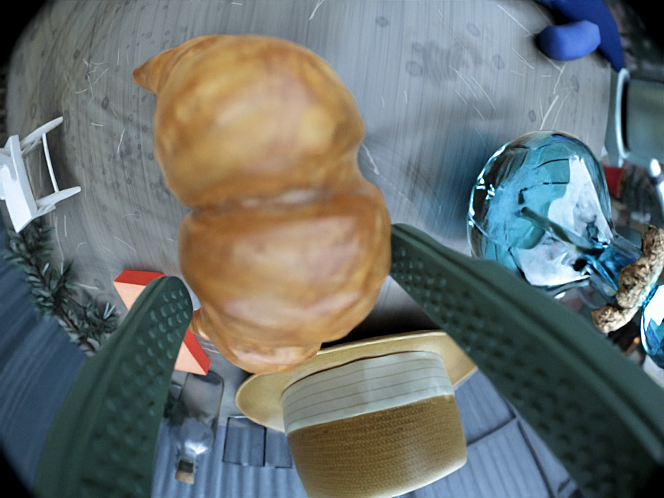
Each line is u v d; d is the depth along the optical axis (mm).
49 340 121
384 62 51
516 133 66
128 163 55
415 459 77
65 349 162
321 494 77
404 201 83
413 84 56
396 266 62
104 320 86
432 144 70
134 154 54
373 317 121
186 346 103
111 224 66
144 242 76
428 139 69
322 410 118
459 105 61
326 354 133
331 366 139
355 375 128
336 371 135
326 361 138
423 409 104
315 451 100
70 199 51
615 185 384
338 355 135
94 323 87
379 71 53
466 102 60
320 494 78
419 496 635
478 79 53
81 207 56
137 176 59
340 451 92
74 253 67
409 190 80
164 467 559
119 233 70
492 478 629
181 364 115
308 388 136
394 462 78
